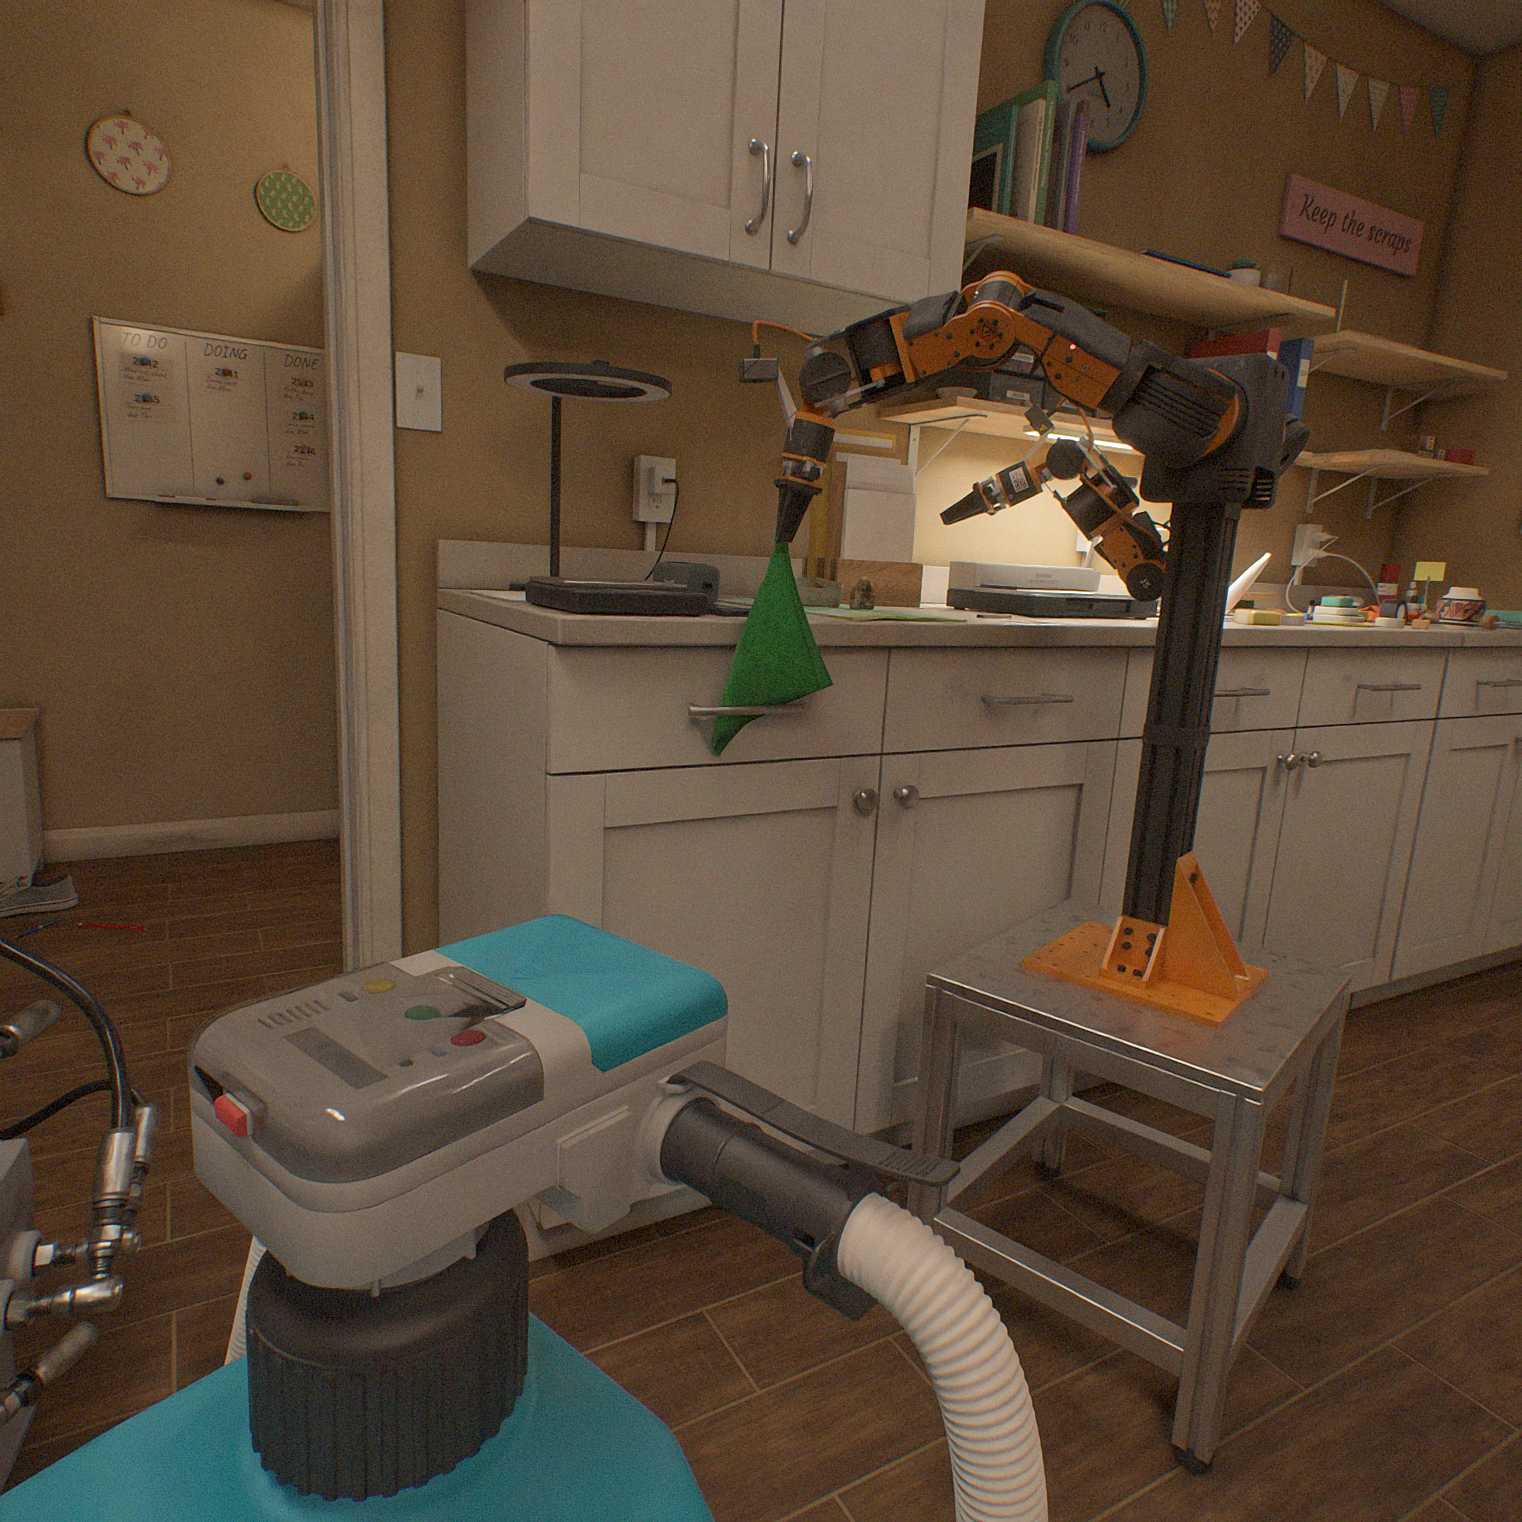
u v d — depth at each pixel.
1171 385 1.054
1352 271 2.749
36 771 2.864
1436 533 2.981
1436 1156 1.820
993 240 1.914
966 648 1.515
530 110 1.346
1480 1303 1.454
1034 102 1.887
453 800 1.659
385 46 1.526
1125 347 1.071
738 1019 1.443
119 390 2.851
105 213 2.772
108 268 2.796
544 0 1.330
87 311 2.791
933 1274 0.307
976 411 1.915
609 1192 0.357
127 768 3.038
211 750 3.140
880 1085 1.596
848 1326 1.336
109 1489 0.355
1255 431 1.140
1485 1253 1.563
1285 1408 1.248
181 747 3.098
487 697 1.447
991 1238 1.311
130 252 2.813
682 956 1.375
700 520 1.926
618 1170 0.359
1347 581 3.010
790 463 1.209
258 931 2.546
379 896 1.744
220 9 2.815
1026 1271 1.262
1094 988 1.280
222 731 3.145
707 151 1.483
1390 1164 1.786
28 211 2.693
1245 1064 1.106
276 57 2.897
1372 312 2.826
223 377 2.967
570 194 1.391
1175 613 1.243
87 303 2.787
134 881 2.855
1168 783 1.271
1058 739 1.650
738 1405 1.205
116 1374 1.209
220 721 3.137
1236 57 2.390
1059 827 1.703
